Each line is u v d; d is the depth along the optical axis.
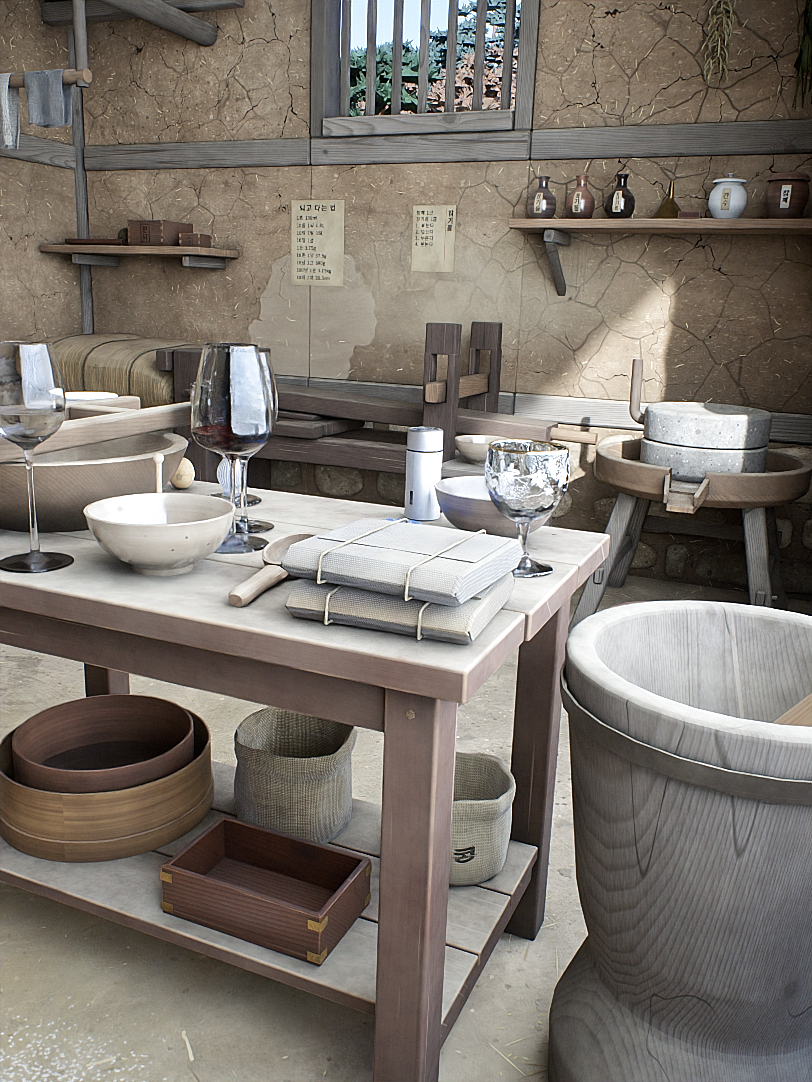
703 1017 0.906
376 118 3.220
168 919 1.138
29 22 3.479
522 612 0.941
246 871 1.224
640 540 3.190
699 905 0.858
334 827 1.301
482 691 2.226
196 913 1.127
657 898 0.883
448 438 2.818
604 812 0.912
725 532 2.855
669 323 3.012
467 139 3.130
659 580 3.179
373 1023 1.199
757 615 1.094
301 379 3.583
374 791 1.760
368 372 3.479
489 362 3.282
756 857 0.820
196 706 2.092
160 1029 1.177
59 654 1.030
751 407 2.967
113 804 1.234
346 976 1.053
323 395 3.125
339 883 1.184
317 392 3.188
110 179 3.752
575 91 2.974
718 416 2.478
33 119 2.853
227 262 3.619
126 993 1.235
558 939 1.369
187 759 1.350
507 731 2.024
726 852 0.828
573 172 3.030
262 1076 1.112
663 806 0.847
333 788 1.283
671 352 3.029
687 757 0.816
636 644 1.076
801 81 2.720
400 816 0.878
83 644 1.012
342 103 3.326
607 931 0.951
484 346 3.112
